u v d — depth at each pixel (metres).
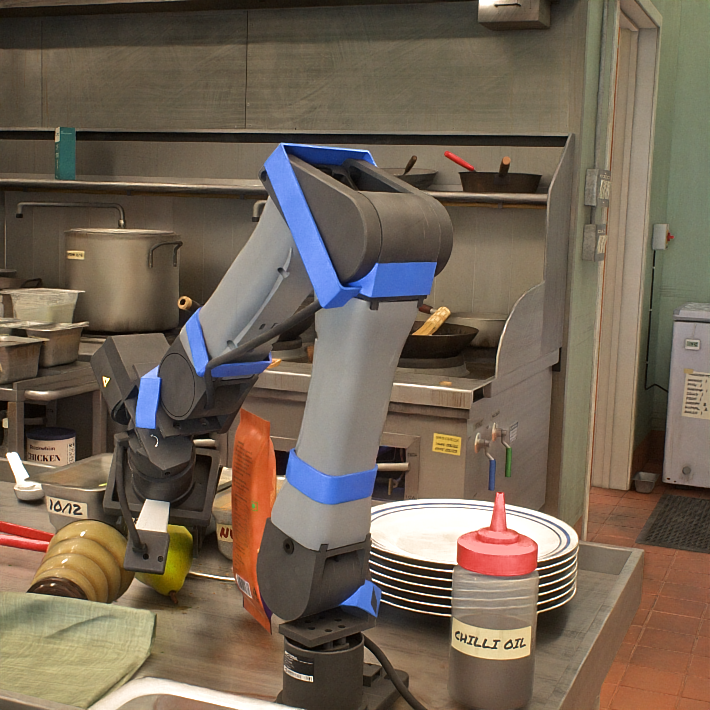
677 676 3.069
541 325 3.286
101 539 1.049
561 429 3.634
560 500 3.699
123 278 3.475
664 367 5.746
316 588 0.822
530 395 3.316
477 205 3.578
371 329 0.768
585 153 3.631
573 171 3.532
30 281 3.645
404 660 0.983
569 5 3.483
